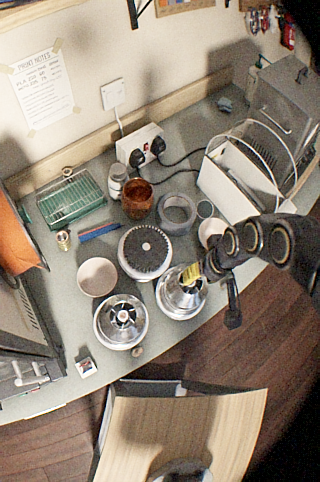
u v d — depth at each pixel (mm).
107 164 782
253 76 534
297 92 244
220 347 958
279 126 312
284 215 143
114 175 645
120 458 366
